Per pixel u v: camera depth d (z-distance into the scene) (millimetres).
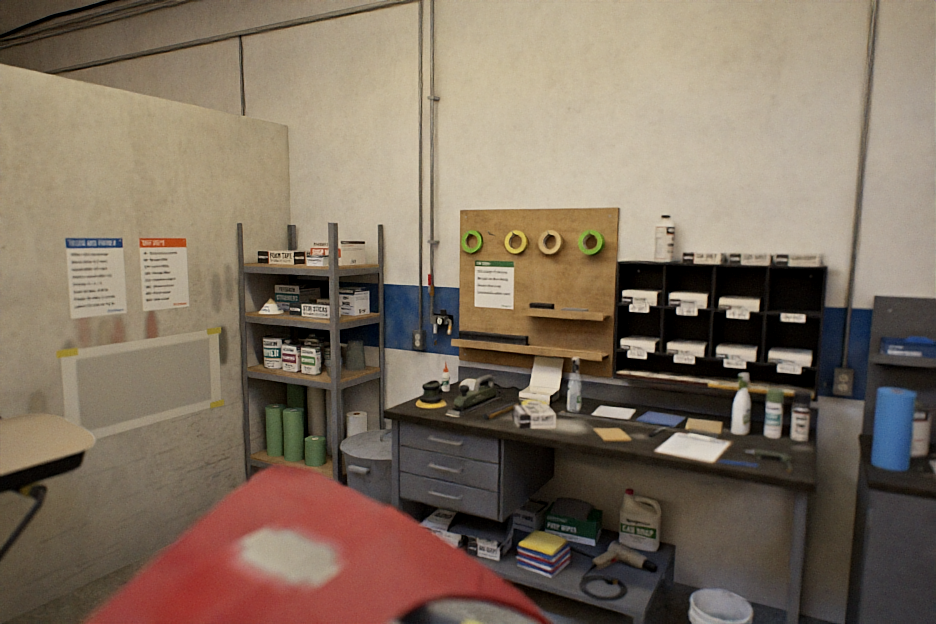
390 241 3859
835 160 2709
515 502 2981
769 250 2868
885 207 2642
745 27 2820
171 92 4653
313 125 4050
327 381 3597
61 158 2934
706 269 2998
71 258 3002
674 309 3088
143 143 3281
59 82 2904
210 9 4376
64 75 5253
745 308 2774
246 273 3930
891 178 2622
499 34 3380
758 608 3008
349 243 3742
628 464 3289
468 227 3568
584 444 2584
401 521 1782
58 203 2936
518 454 2974
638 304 2997
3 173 2731
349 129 3918
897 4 2551
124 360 3268
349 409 4156
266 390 4140
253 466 4086
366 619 1341
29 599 2941
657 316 3130
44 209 2885
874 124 2630
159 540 3520
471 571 1684
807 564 2930
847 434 2796
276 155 4079
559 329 3371
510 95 3387
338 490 1857
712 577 3144
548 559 2836
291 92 4108
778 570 2993
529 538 2968
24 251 2824
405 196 3773
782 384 2862
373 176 3868
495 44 3397
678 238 3051
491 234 3455
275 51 4136
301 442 3909
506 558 3018
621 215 3171
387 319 3932
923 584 2173
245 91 4300
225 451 3880
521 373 3494
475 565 1719
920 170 2572
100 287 3133
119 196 3188
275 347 3871
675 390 3134
